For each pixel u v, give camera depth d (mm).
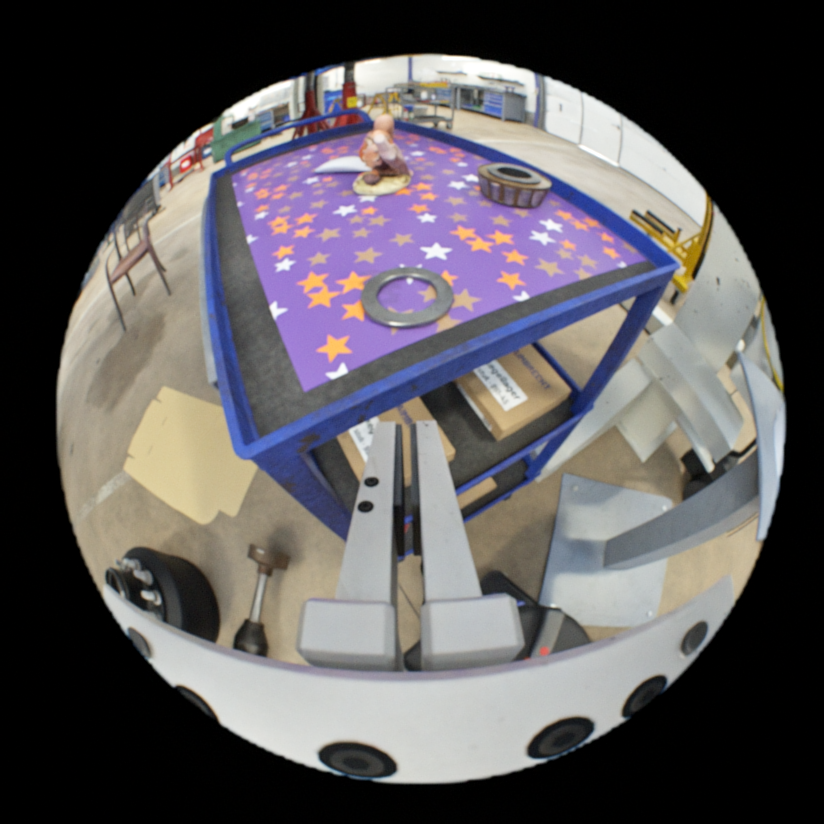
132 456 1163
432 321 264
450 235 335
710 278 587
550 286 295
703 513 529
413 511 78
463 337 261
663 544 661
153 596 629
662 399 980
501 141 3344
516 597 849
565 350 1429
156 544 981
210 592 894
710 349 704
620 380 1036
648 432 1103
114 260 2465
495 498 909
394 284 292
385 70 4949
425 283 292
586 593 927
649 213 1670
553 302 284
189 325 1554
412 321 260
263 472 1153
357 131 663
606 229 372
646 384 996
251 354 255
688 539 572
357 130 664
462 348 218
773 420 299
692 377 696
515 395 590
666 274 303
